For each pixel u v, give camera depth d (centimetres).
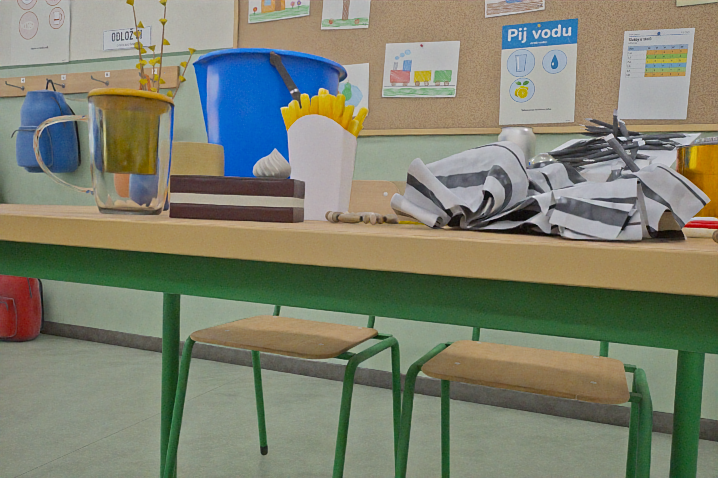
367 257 39.1
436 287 42.6
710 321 36.1
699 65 190.7
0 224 52.5
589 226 38.1
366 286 44.7
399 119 230.1
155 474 155.2
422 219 49.3
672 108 193.9
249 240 42.6
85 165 294.7
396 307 43.8
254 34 253.5
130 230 46.8
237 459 166.2
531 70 210.5
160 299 279.7
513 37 212.5
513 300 40.5
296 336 132.8
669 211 40.8
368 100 234.7
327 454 171.8
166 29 272.5
